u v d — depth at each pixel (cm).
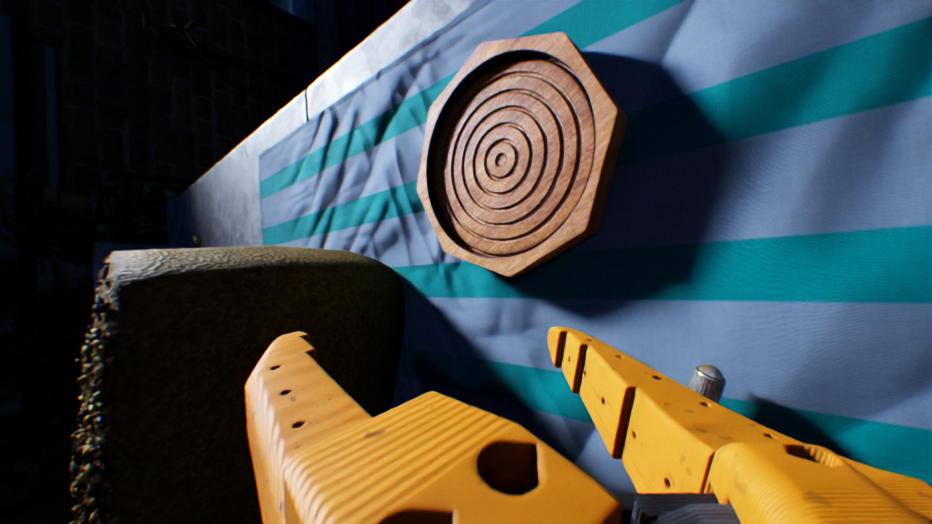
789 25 10.2
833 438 9.8
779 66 10.4
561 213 13.9
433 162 18.7
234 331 14.4
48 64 125.7
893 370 9.1
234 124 170.7
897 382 9.0
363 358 19.8
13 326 71.1
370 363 20.3
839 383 9.7
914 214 8.8
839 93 9.6
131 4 145.0
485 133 16.3
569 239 13.3
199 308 13.6
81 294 71.3
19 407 111.9
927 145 8.7
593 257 14.1
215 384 14.2
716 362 11.6
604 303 13.9
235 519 16.4
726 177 11.3
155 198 145.8
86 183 131.1
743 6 10.9
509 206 15.6
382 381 21.6
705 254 11.7
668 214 12.4
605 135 12.3
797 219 10.2
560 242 13.5
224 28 170.4
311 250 20.3
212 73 165.2
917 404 8.8
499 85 15.7
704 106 11.6
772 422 10.7
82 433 13.8
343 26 186.1
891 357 9.1
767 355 10.7
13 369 108.3
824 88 9.8
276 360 6.9
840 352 9.7
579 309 14.6
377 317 20.0
